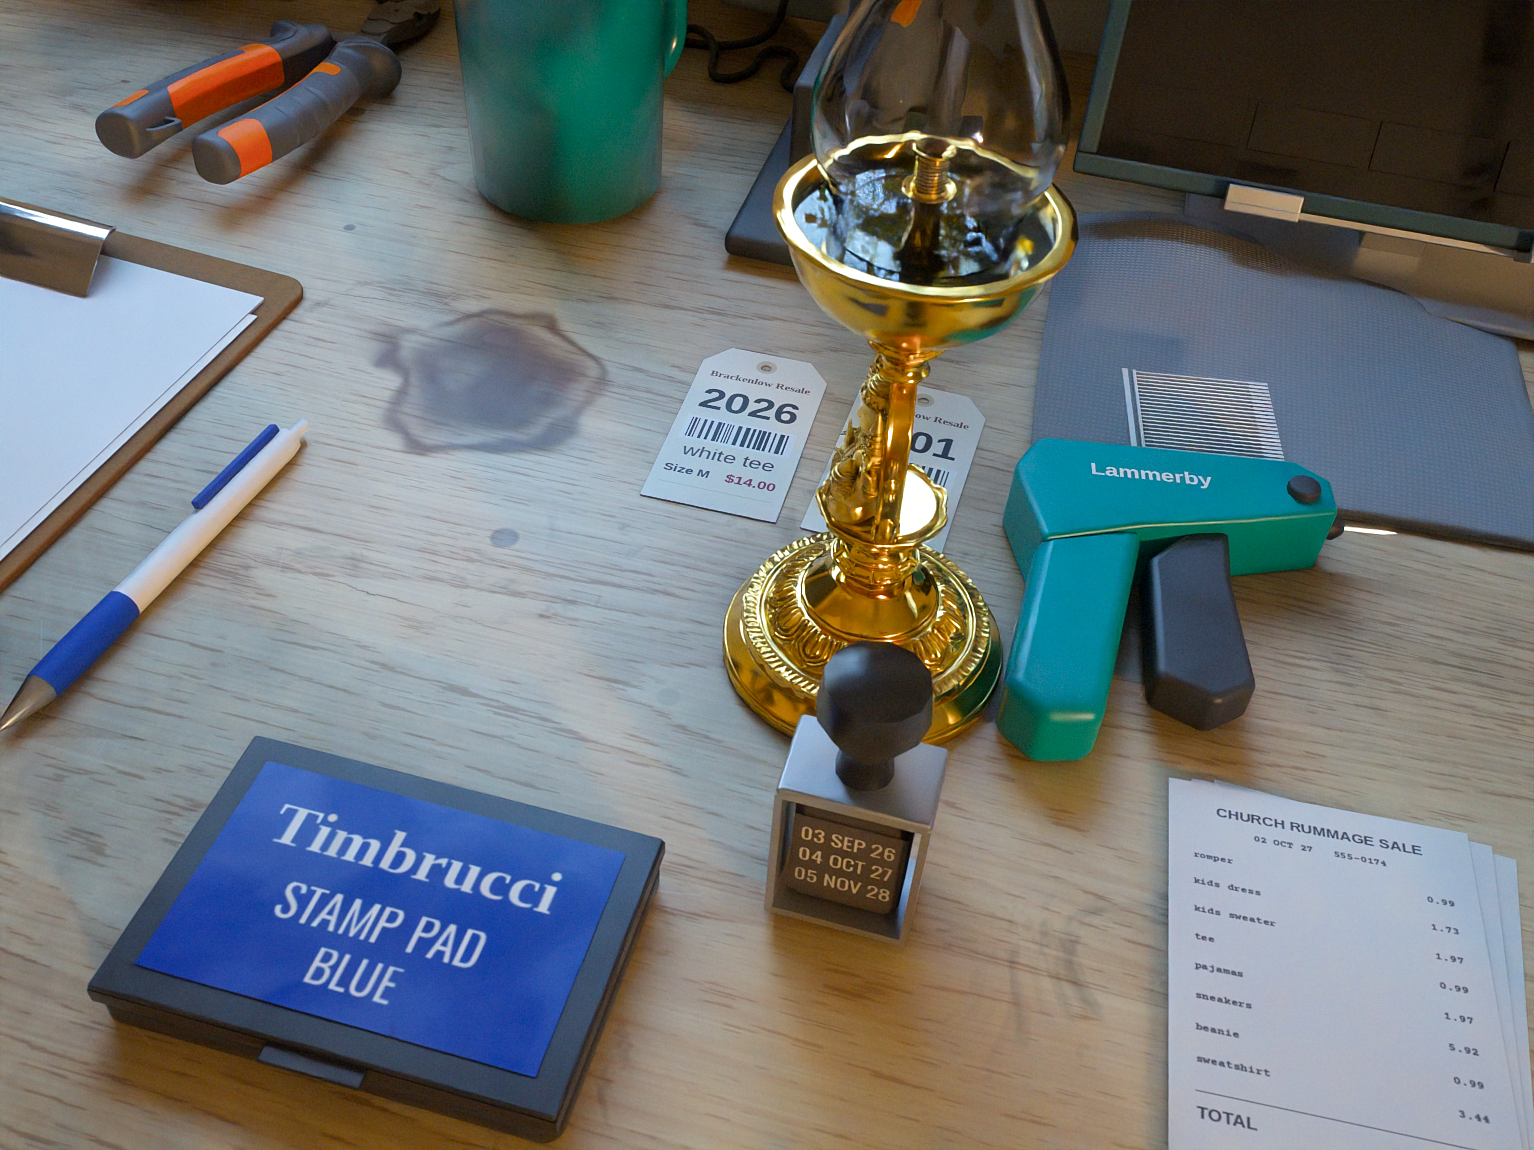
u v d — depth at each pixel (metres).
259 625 0.436
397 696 0.420
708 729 0.417
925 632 0.416
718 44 0.703
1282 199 0.570
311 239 0.577
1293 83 0.567
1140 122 0.580
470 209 0.599
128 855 0.379
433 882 0.358
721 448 0.502
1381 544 0.486
